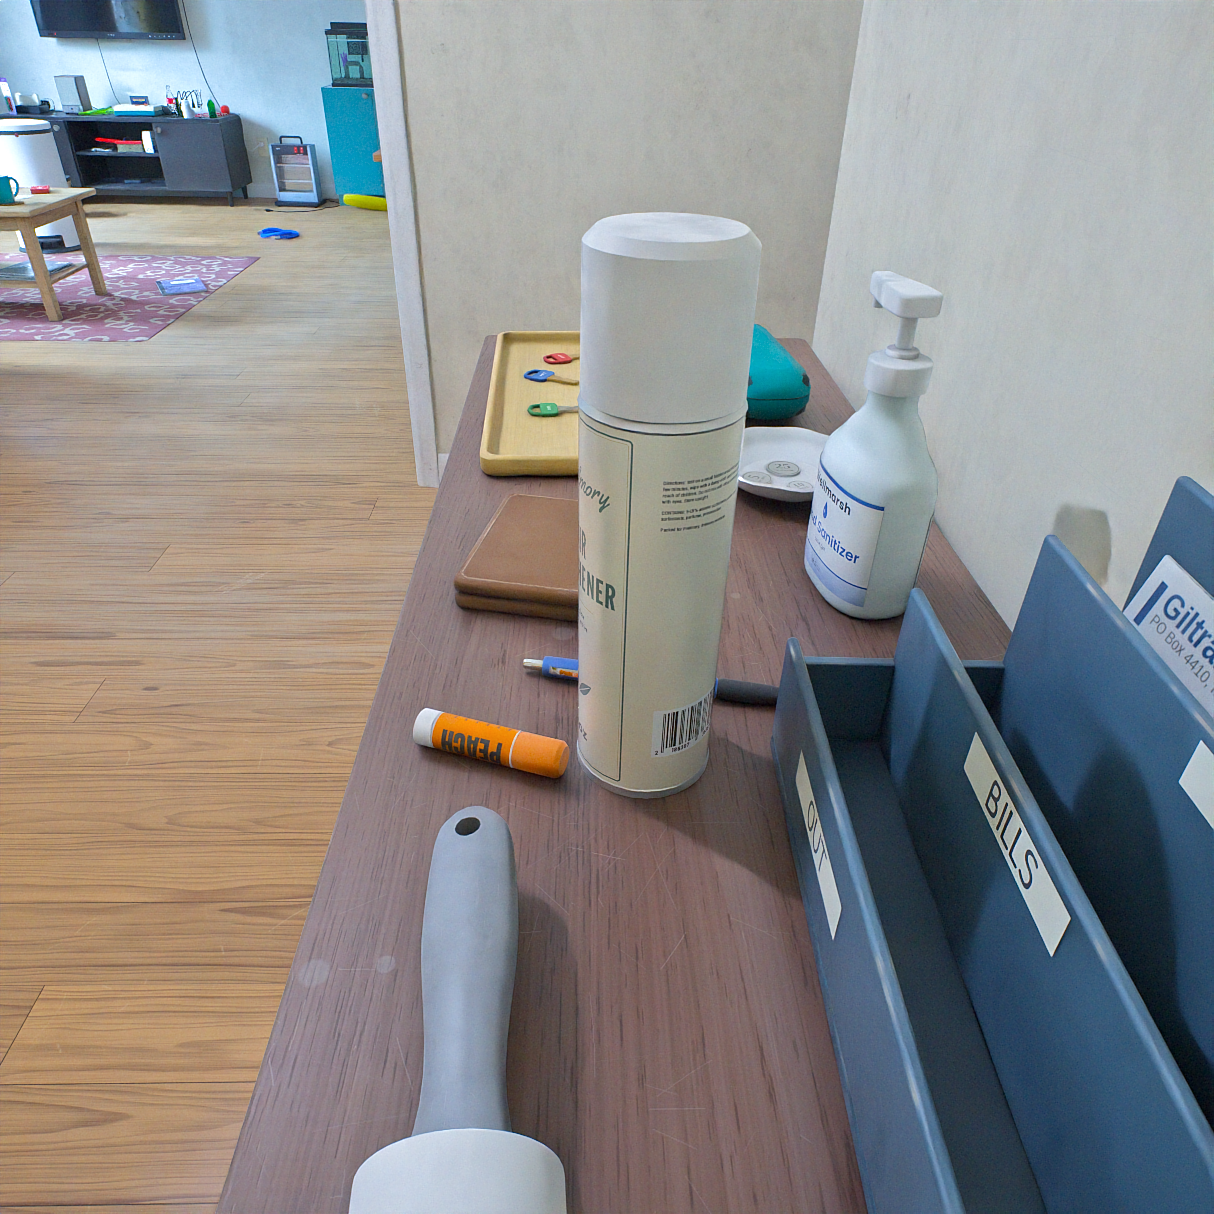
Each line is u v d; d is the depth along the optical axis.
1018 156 0.504
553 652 0.444
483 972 0.254
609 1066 0.268
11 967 1.172
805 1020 0.282
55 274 3.689
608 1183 0.241
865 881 0.254
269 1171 0.242
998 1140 0.245
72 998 1.136
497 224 2.043
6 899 1.261
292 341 3.454
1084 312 0.438
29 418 2.753
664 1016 0.282
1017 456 0.504
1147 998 0.261
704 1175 0.243
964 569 0.520
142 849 1.341
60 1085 1.044
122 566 2.026
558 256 2.086
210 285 4.131
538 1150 0.208
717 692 0.410
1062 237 0.458
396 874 0.327
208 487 2.373
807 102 1.919
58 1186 0.954
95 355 3.271
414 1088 0.262
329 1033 0.275
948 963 0.291
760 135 1.952
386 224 5.454
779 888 0.325
